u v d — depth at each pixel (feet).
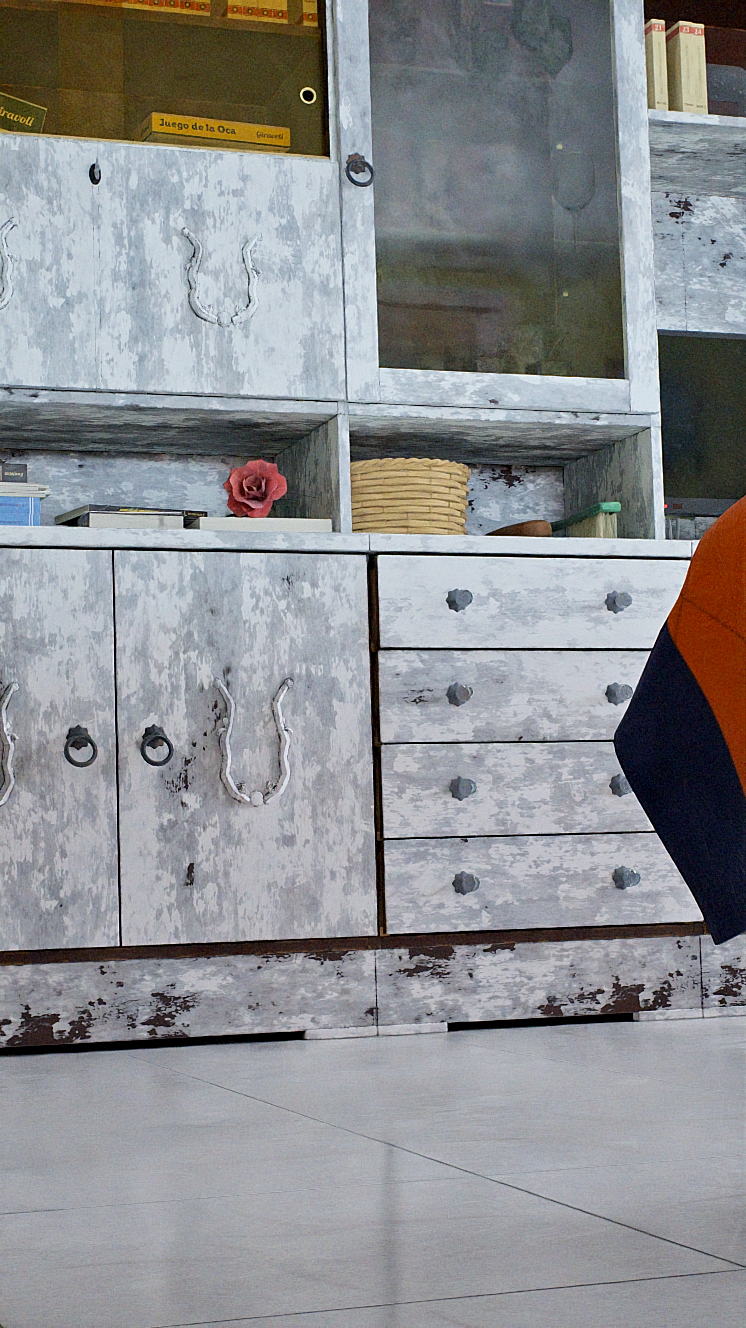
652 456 11.523
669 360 11.958
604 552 10.991
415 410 11.111
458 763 10.666
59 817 10.013
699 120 11.808
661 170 12.593
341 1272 4.459
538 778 10.794
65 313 10.509
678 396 11.955
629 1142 6.342
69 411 10.712
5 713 9.966
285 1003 10.339
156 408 10.702
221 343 10.747
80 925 9.997
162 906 10.127
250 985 10.293
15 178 10.494
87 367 10.519
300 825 10.378
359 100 11.108
